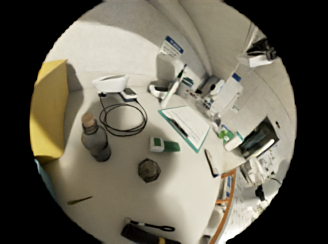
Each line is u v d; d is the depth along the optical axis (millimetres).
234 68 402
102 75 227
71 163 67
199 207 103
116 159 125
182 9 114
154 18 152
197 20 164
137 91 362
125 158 136
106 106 204
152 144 166
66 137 85
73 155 78
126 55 247
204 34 258
